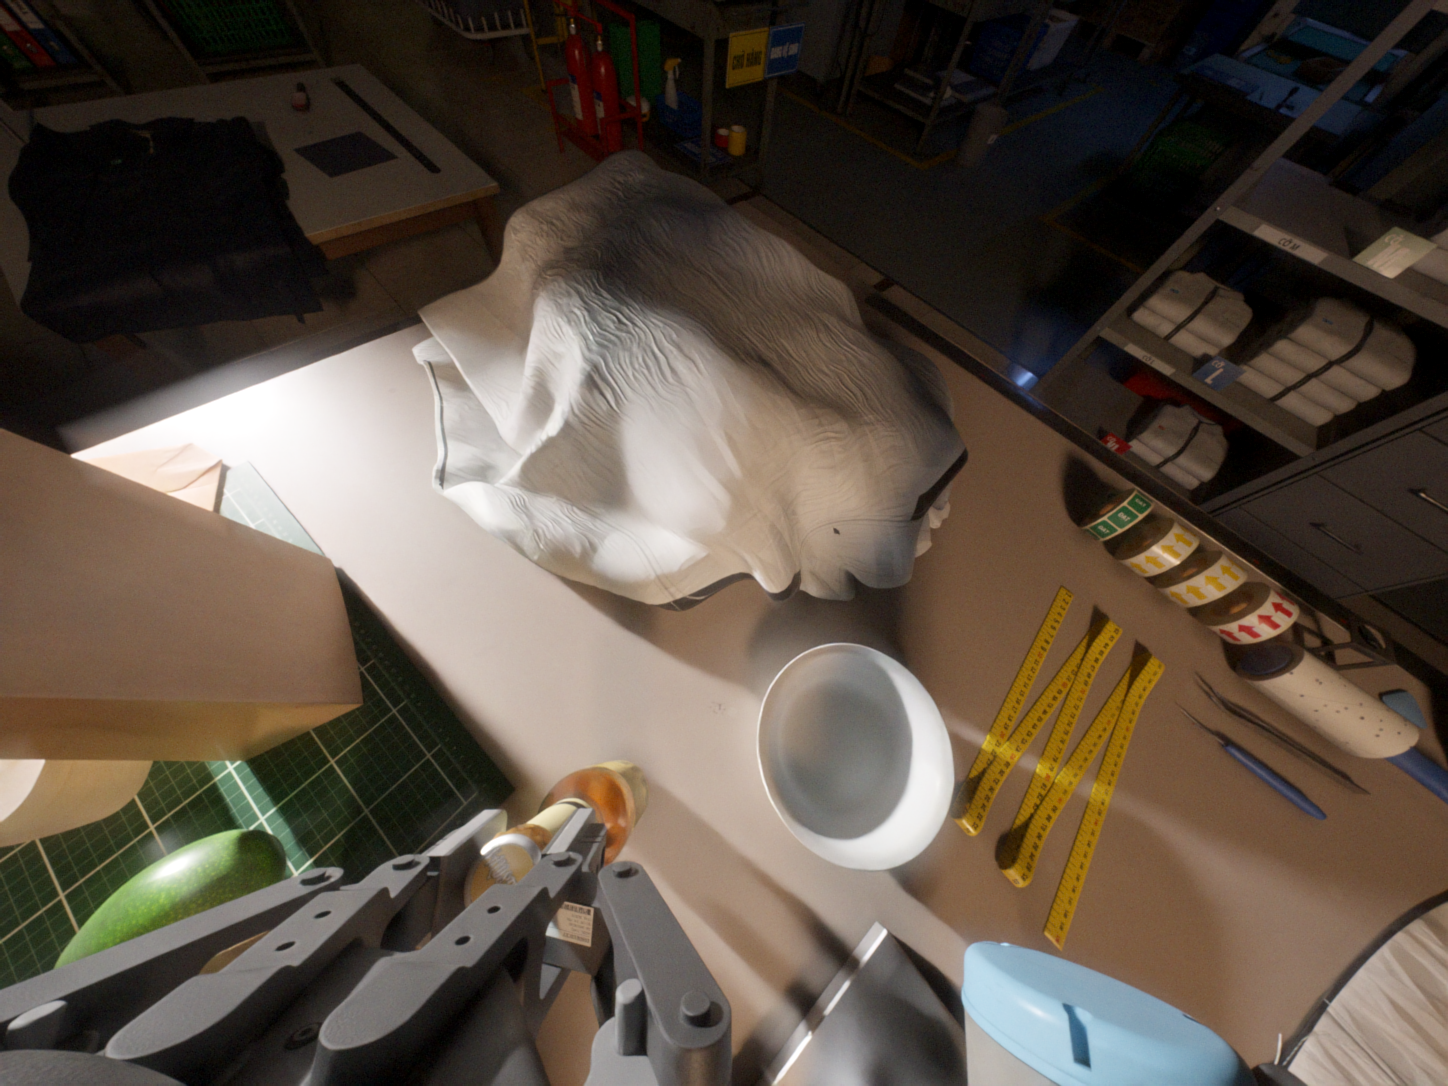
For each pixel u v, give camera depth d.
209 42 2.327
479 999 0.070
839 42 3.025
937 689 0.392
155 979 0.077
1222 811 0.369
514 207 2.192
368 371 0.493
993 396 0.586
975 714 0.385
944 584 0.443
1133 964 0.313
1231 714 0.405
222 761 0.310
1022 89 3.353
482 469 0.435
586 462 0.400
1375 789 0.391
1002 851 0.337
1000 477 0.519
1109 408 1.735
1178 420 1.595
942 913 0.315
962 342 2.062
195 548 0.267
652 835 0.319
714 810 0.330
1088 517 0.493
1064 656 0.420
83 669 0.194
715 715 0.362
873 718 0.366
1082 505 0.512
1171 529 0.426
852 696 0.372
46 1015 0.065
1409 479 1.112
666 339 0.346
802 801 0.324
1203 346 1.319
